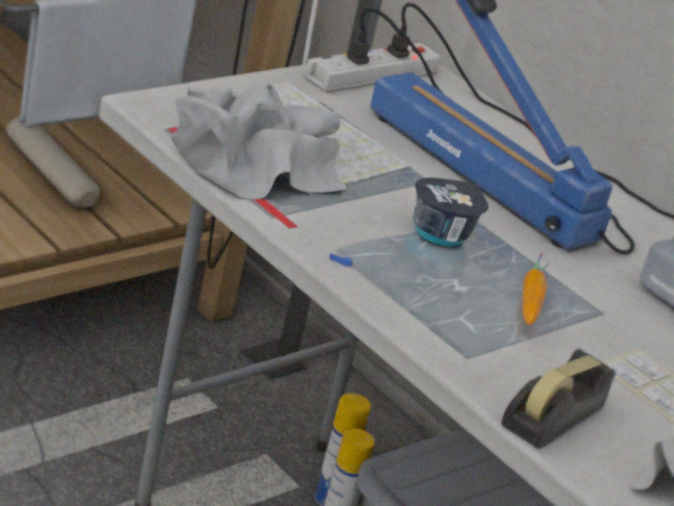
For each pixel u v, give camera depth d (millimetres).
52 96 2637
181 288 2548
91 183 3140
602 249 2336
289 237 2182
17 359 3077
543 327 2121
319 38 3202
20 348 3108
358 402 2812
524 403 1911
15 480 2786
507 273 2221
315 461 3002
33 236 3040
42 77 2604
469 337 2064
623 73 2645
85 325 3217
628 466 1898
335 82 2590
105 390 3052
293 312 3211
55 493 2780
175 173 2312
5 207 3106
